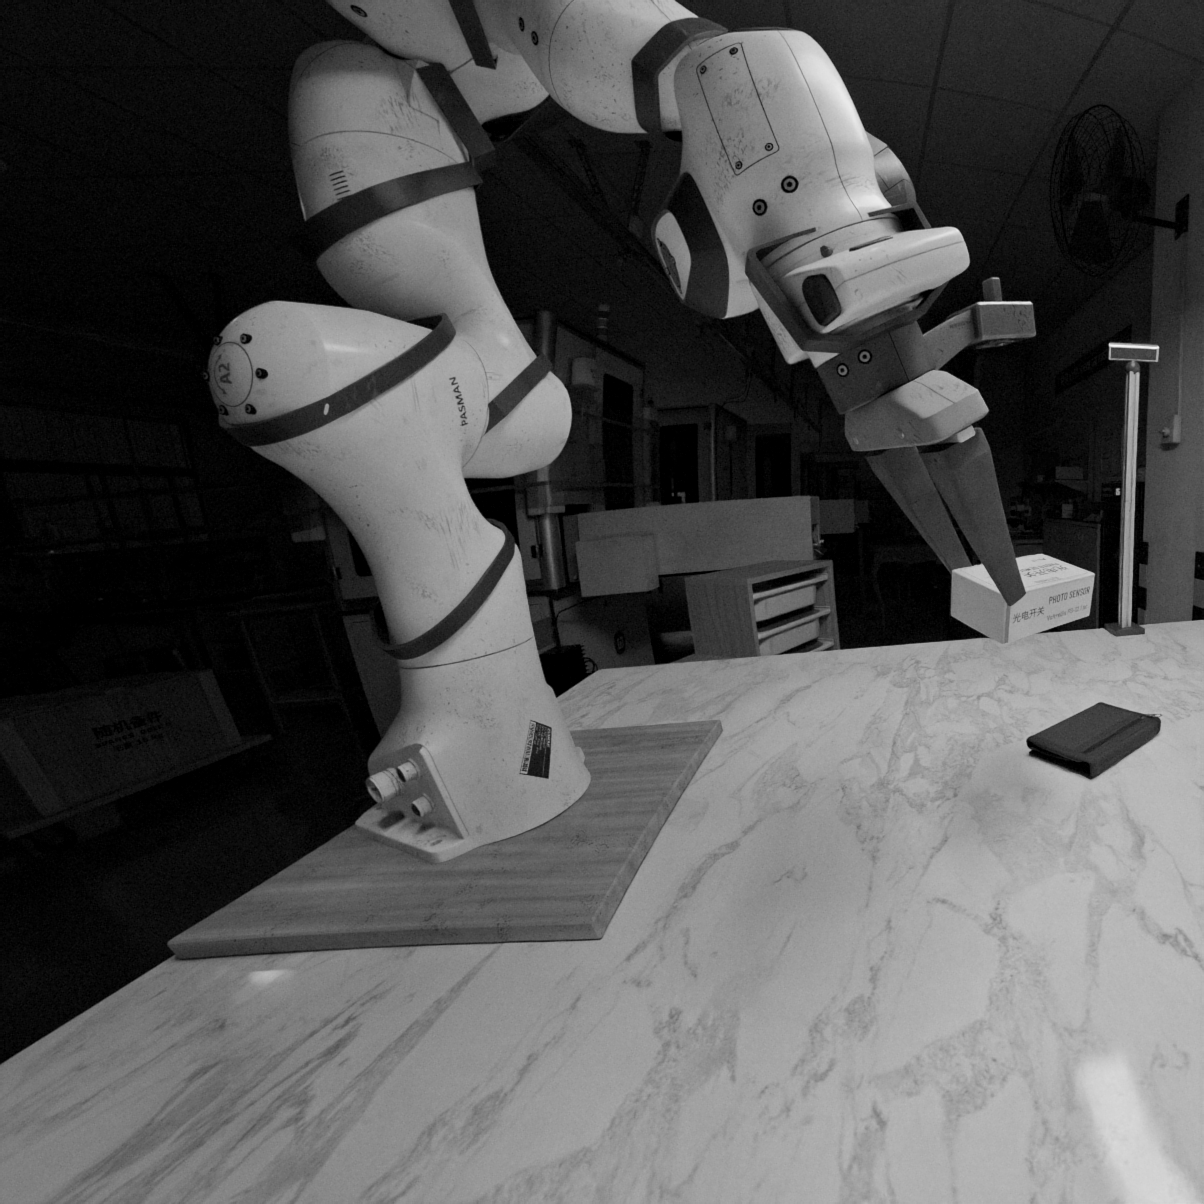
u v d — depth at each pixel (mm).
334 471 103
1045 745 475
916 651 804
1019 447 6424
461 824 179
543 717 255
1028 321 288
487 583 204
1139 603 2291
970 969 237
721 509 1639
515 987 130
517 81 136
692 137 130
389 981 94
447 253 141
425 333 136
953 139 1860
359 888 115
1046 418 5499
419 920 122
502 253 1497
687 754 379
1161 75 1492
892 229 197
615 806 281
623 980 164
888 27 1086
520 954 148
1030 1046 195
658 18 133
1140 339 3402
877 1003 204
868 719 540
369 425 111
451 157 125
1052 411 5291
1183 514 1919
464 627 190
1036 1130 153
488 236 1318
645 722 452
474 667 197
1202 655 850
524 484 1100
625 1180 82
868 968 225
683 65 108
